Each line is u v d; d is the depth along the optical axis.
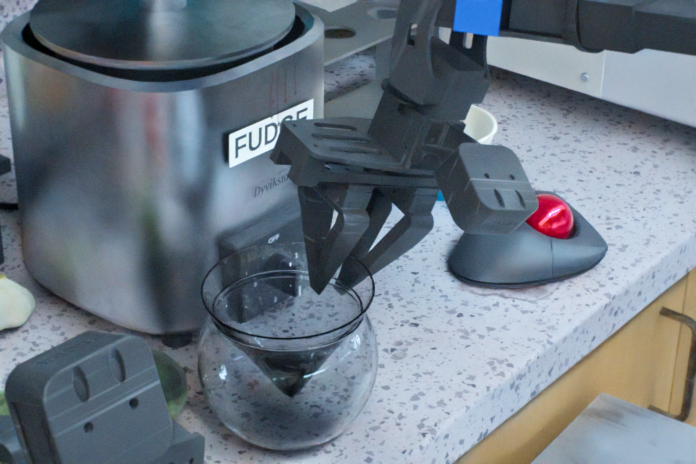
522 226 1.159
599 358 1.223
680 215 1.255
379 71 1.476
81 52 0.991
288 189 1.074
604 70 1.364
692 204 1.273
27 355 1.062
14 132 1.068
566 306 1.128
